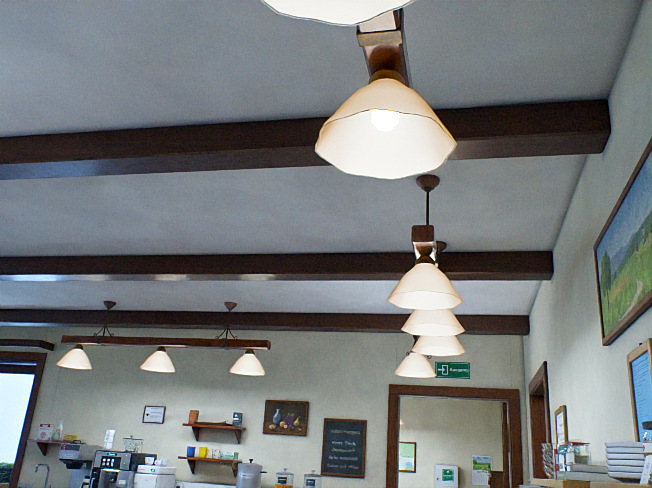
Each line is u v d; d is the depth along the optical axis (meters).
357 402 5.777
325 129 1.318
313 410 5.841
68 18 1.935
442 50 1.961
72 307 5.940
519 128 2.173
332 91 2.216
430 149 1.401
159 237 3.842
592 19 1.785
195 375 6.230
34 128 2.623
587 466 1.916
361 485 5.506
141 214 3.491
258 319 5.567
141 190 3.170
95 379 6.459
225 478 5.793
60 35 2.018
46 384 6.565
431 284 2.397
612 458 1.351
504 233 3.396
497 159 2.610
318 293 4.850
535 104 2.193
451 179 2.816
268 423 5.876
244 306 5.429
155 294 5.232
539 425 4.768
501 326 5.071
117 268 4.212
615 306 2.015
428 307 2.644
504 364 5.609
